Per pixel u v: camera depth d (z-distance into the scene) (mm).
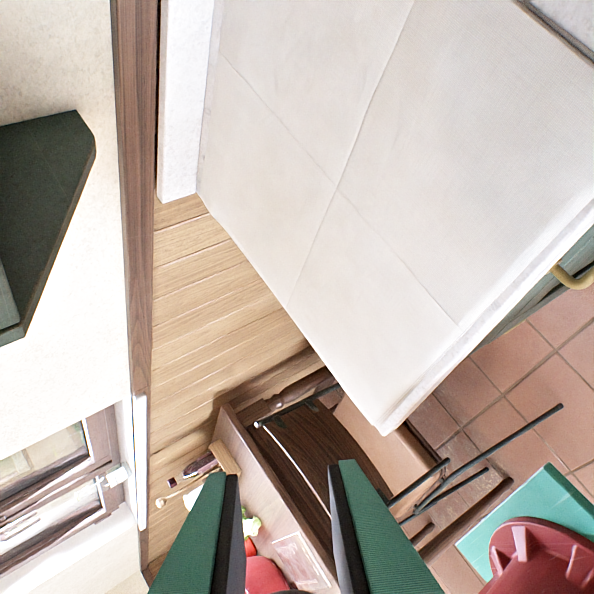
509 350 1733
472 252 474
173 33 648
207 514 85
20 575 2346
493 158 424
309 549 1646
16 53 601
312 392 2675
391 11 447
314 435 1391
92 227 880
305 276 714
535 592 527
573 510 529
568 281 562
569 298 1491
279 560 1945
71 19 609
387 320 609
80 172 639
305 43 544
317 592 1745
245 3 591
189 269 1151
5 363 1016
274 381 2148
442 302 527
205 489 92
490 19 384
